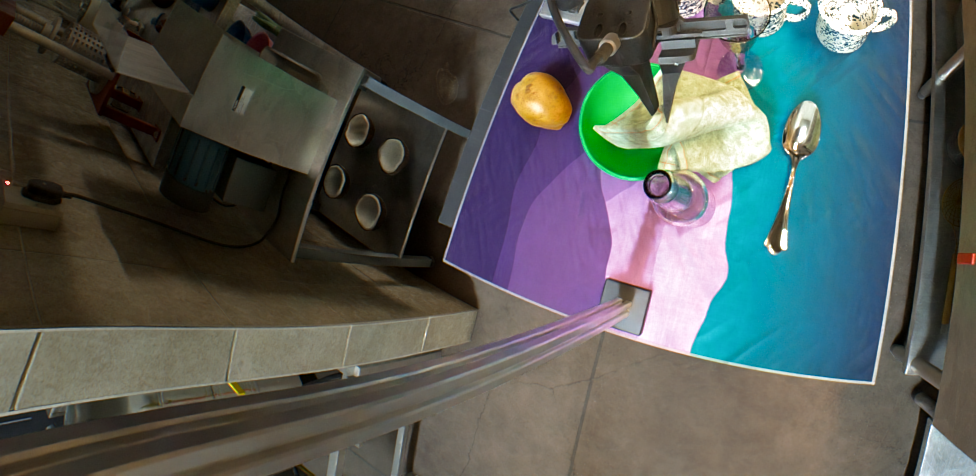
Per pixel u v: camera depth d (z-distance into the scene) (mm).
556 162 546
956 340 621
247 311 353
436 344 825
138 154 441
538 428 855
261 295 425
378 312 682
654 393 950
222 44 474
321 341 469
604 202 521
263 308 396
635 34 259
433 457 731
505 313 1043
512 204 512
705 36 365
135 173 378
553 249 485
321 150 718
